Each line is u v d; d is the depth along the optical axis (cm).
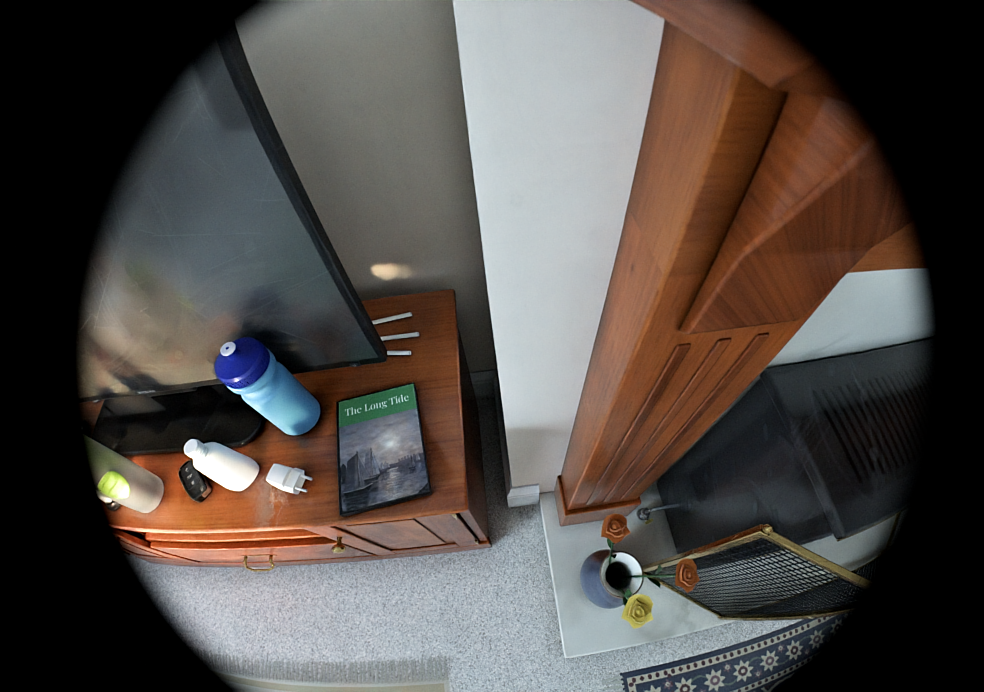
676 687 78.1
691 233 22.2
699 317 27.1
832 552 87.7
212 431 59.9
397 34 44.7
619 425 46.3
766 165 17.6
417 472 54.9
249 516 53.1
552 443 72.6
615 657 83.7
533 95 22.3
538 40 19.7
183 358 52.6
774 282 23.9
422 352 68.9
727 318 27.6
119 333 45.9
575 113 23.5
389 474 54.9
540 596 92.7
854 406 48.3
